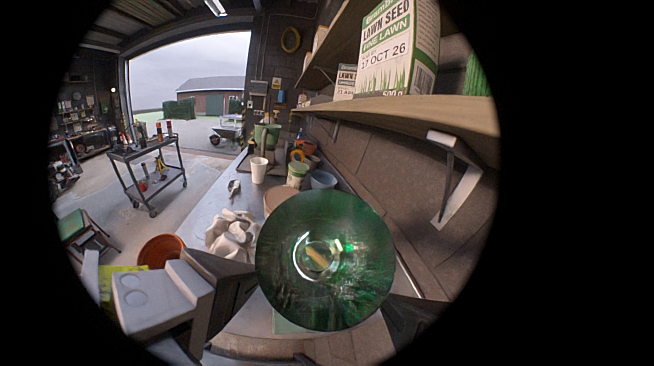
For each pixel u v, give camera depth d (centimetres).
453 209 8.1
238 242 23.8
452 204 8.5
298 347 27.5
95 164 126.7
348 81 33.6
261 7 107.8
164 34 130.1
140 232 73.4
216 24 140.9
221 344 25.2
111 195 90.7
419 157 17.8
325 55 38.1
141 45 133.8
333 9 61.7
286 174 67.5
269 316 13.6
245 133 220.1
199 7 109.9
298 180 52.5
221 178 57.2
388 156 28.1
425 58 5.4
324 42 29.3
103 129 158.9
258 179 56.4
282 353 24.4
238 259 22.0
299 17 124.0
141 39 121.5
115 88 167.0
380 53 10.2
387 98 8.7
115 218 69.8
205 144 342.2
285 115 201.9
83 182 76.9
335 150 65.7
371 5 9.9
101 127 161.3
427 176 15.3
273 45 150.6
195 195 145.7
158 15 88.4
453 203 8.4
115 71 144.5
